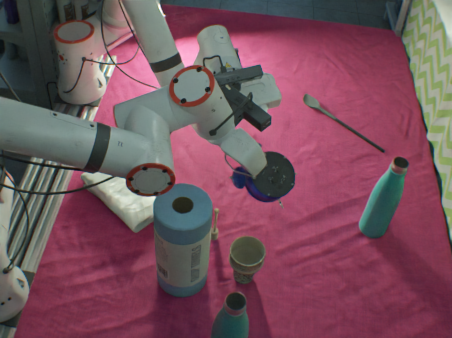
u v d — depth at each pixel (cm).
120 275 120.8
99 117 158.4
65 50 145.3
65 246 125.9
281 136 154.6
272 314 114.5
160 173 82.8
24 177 137.0
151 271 121.9
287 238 129.3
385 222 124.4
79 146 78.6
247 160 98.6
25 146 76.2
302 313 114.7
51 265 121.9
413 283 119.9
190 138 153.1
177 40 187.5
